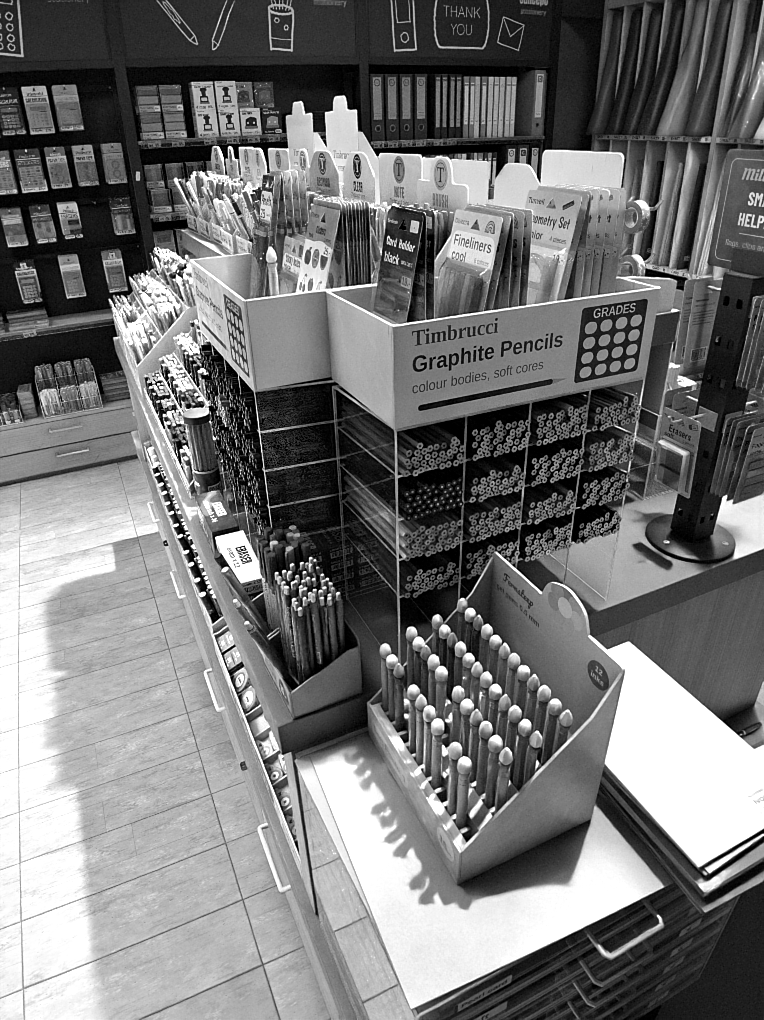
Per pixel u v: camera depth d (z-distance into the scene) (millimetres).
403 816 725
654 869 662
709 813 660
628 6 3606
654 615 1039
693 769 707
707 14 3188
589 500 837
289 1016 1378
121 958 1485
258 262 975
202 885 1636
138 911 1580
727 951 873
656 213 3835
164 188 3421
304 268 852
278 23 3093
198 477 1175
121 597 2671
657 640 1077
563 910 630
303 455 867
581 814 698
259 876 1655
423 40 3398
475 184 1242
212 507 1112
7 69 2741
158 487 2151
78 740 2043
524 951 599
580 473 854
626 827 704
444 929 619
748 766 707
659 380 1110
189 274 1675
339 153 1673
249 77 3350
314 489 903
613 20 3721
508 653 700
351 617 948
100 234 3391
